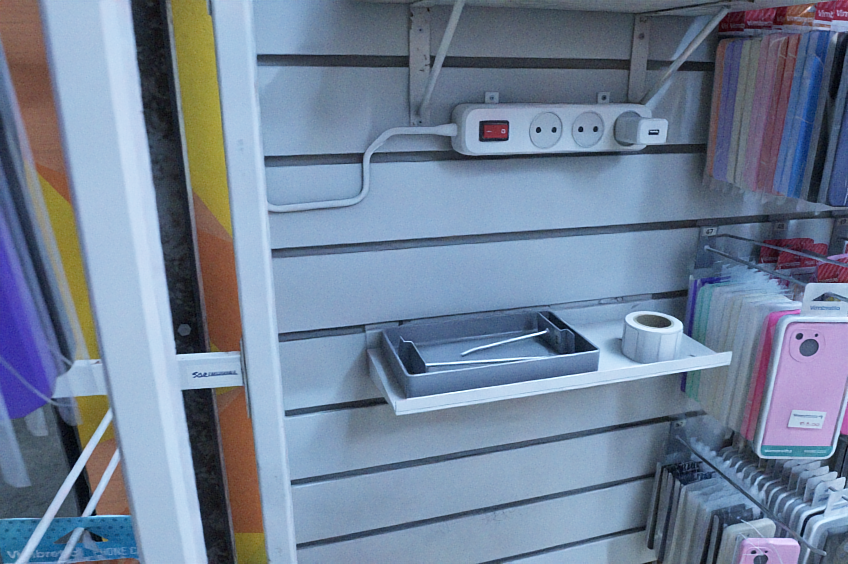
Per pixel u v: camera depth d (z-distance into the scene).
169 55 0.522
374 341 0.727
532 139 0.663
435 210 0.699
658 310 0.837
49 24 0.161
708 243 0.823
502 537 0.886
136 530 0.217
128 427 0.202
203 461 0.710
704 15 0.701
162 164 0.599
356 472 0.794
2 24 0.528
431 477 0.815
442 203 0.699
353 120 0.642
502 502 0.865
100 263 0.184
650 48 0.712
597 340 0.754
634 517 0.952
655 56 0.717
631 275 0.805
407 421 0.777
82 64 0.166
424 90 0.650
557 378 0.636
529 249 0.750
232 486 0.734
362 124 0.646
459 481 0.831
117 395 0.198
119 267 0.185
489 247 0.733
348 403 0.759
